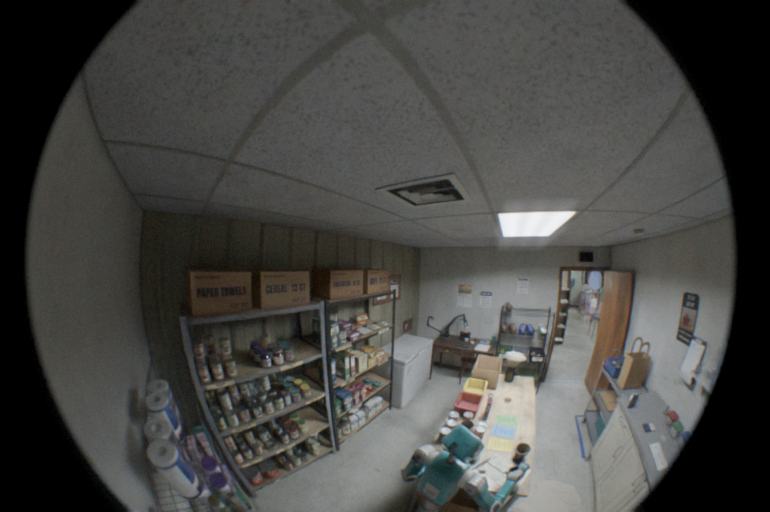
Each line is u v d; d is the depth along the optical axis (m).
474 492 0.383
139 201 0.578
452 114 0.353
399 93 0.306
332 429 1.545
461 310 3.530
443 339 3.380
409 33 0.165
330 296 1.738
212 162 0.481
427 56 0.208
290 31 0.143
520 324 2.756
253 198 0.909
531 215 1.090
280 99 0.292
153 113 0.170
